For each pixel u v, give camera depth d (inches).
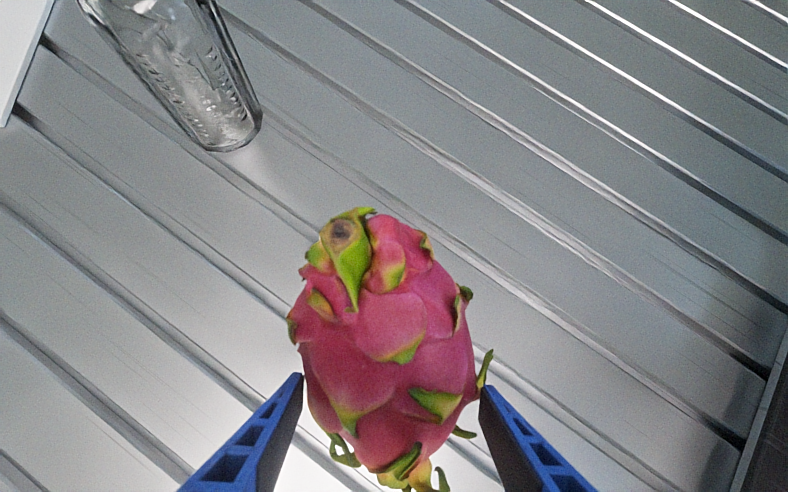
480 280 10.08
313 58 11.63
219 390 8.90
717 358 9.97
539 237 10.54
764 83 12.64
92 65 11.01
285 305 10.00
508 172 11.03
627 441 9.24
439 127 11.28
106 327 9.10
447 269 10.10
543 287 10.15
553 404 9.80
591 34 12.68
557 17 12.78
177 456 8.51
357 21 12.13
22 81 10.67
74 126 10.45
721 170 11.58
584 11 12.94
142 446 8.56
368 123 11.14
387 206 10.52
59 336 8.97
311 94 11.27
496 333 9.73
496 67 12.03
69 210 9.80
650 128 11.81
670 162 11.56
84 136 10.39
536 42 12.42
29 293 9.18
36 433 8.40
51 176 10.02
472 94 11.68
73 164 10.15
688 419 9.49
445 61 11.95
